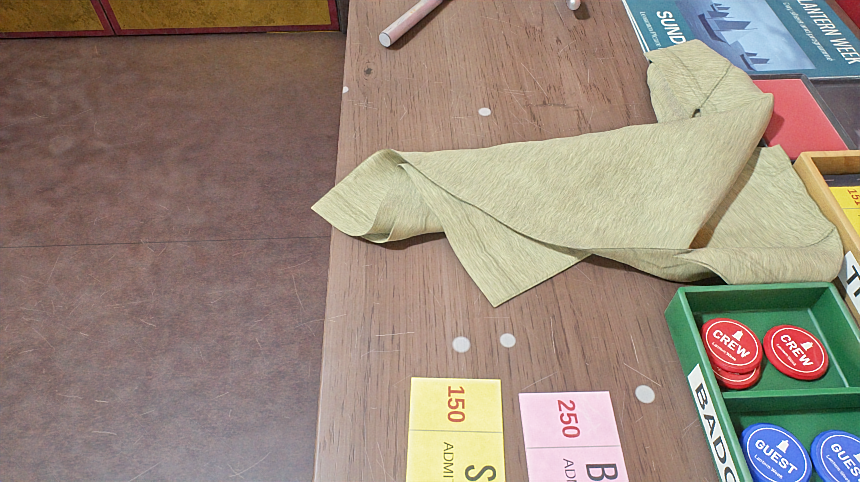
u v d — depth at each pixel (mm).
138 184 1508
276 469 1072
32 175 1528
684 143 453
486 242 425
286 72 1794
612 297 401
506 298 399
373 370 368
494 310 395
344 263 419
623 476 328
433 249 426
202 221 1432
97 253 1373
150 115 1672
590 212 440
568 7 623
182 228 1418
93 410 1140
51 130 1634
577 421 347
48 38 1905
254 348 1222
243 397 1156
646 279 410
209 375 1185
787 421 344
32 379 1180
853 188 439
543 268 413
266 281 1324
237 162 1556
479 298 401
